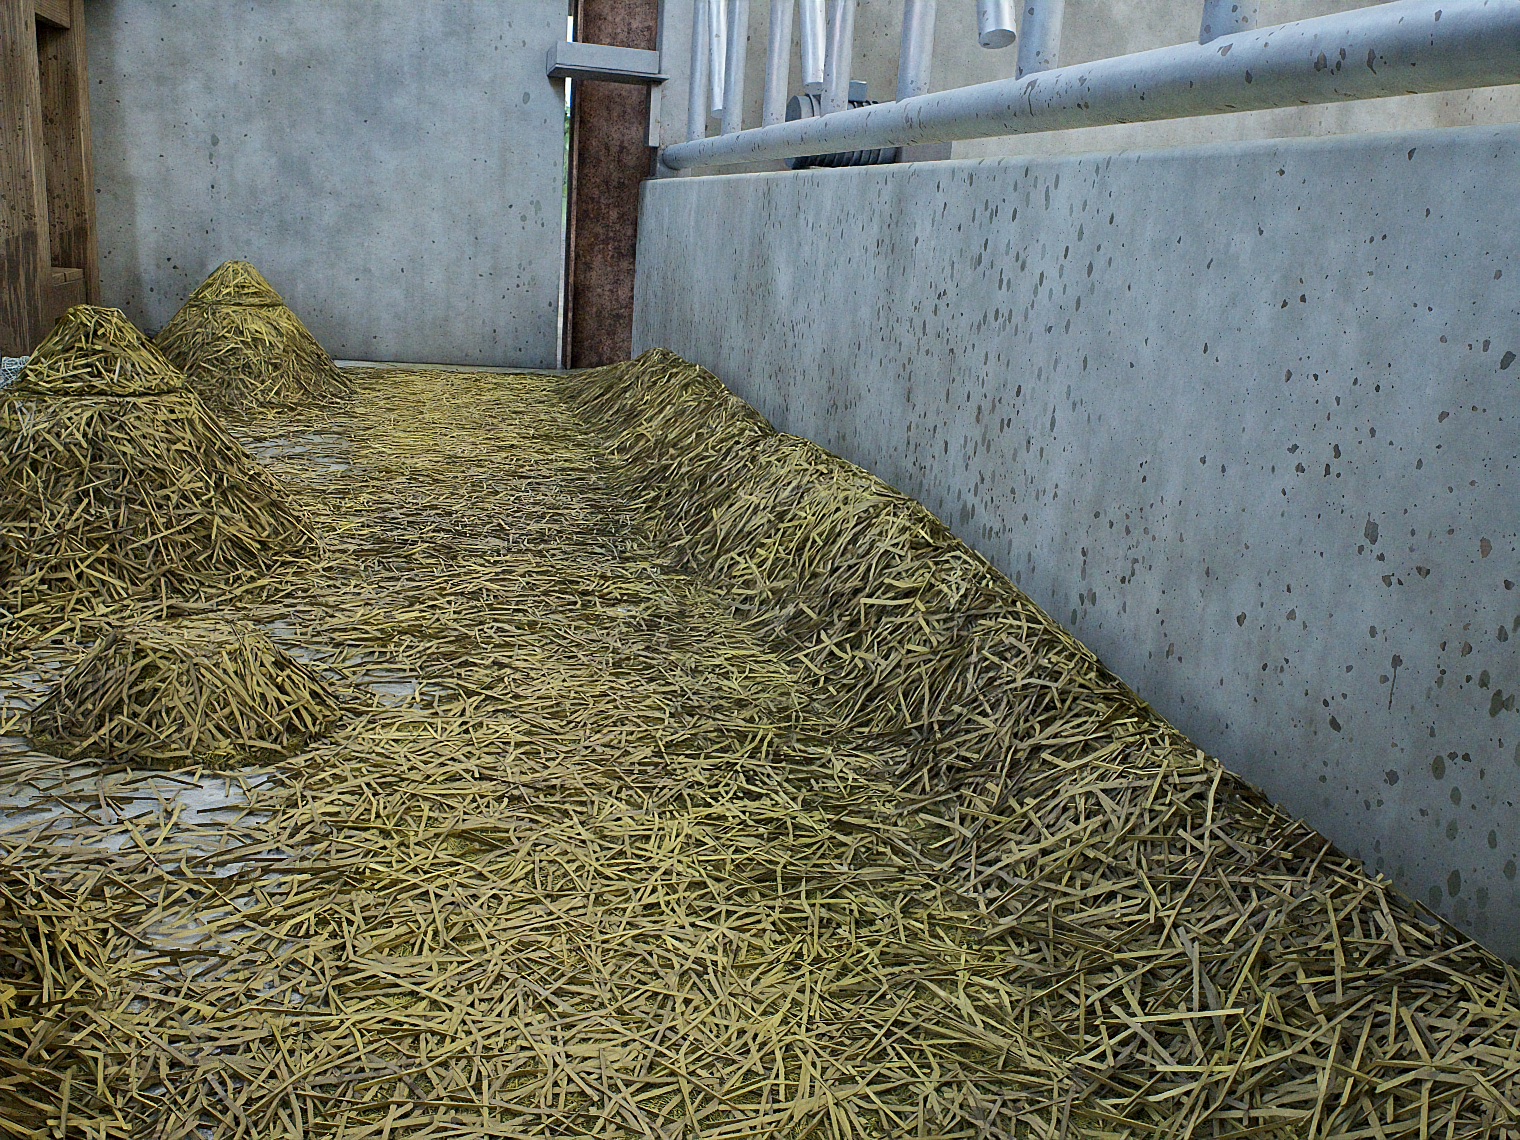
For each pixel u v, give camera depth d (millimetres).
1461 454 702
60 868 787
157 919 744
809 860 871
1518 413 666
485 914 771
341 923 756
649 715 1096
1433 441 721
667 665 1221
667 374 2364
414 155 3193
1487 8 739
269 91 3074
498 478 1988
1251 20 1004
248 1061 629
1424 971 629
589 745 1026
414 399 2695
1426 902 724
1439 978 628
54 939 682
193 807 889
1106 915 764
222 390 2369
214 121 3062
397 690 1126
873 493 1378
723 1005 702
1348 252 788
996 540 1263
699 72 2920
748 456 1668
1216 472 916
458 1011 677
